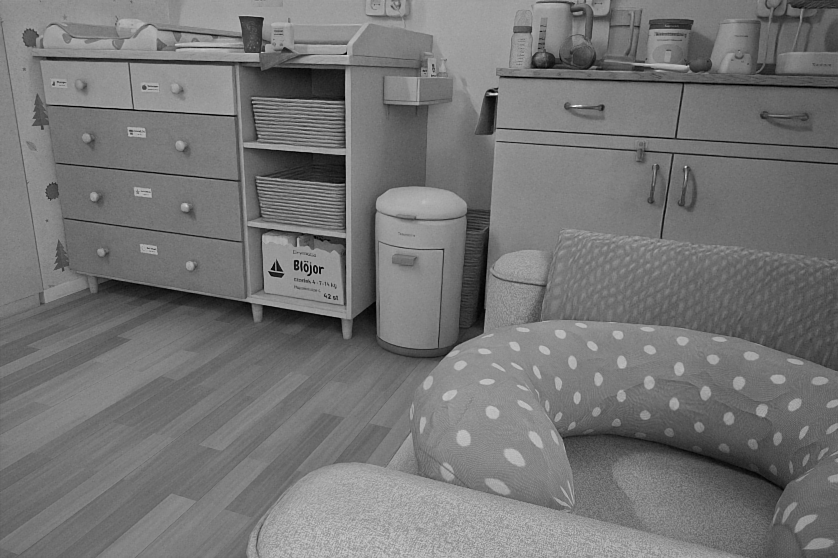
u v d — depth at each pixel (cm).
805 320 78.9
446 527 38.3
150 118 209.6
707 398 70.5
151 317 227.0
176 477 139.5
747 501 68.1
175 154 210.2
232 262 214.5
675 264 86.6
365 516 39.1
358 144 194.0
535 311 92.8
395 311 198.5
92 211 229.8
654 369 73.2
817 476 52.4
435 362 198.6
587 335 76.0
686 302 83.5
